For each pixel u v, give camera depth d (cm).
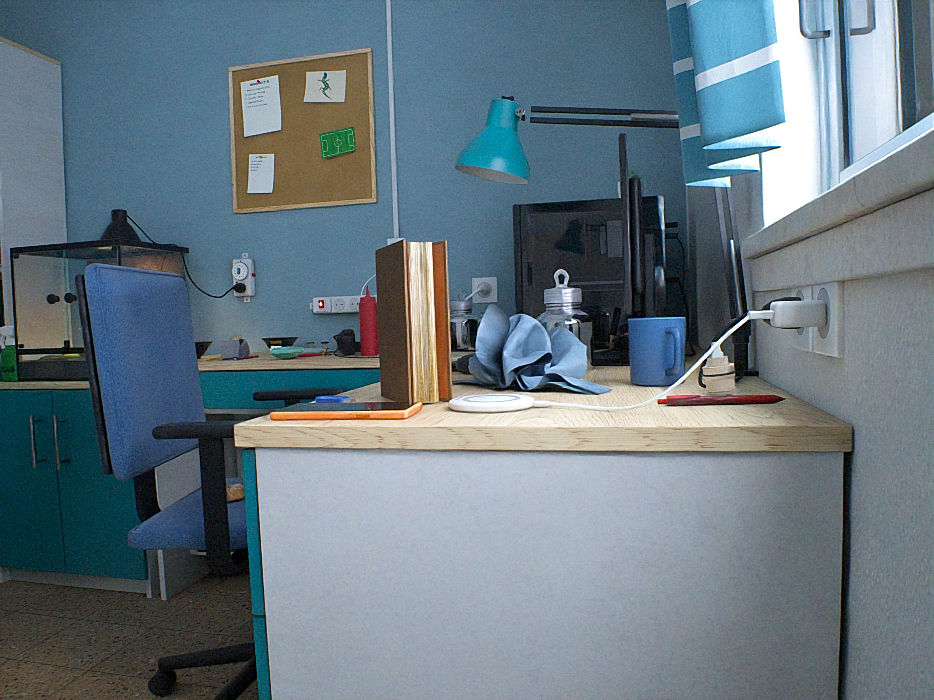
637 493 65.6
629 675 66.7
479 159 109.6
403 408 75.1
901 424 50.0
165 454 148.4
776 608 63.4
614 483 66.0
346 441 71.2
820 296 68.2
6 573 224.9
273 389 194.1
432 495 70.0
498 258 228.0
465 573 69.7
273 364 193.2
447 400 87.0
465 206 229.4
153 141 253.6
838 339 63.5
